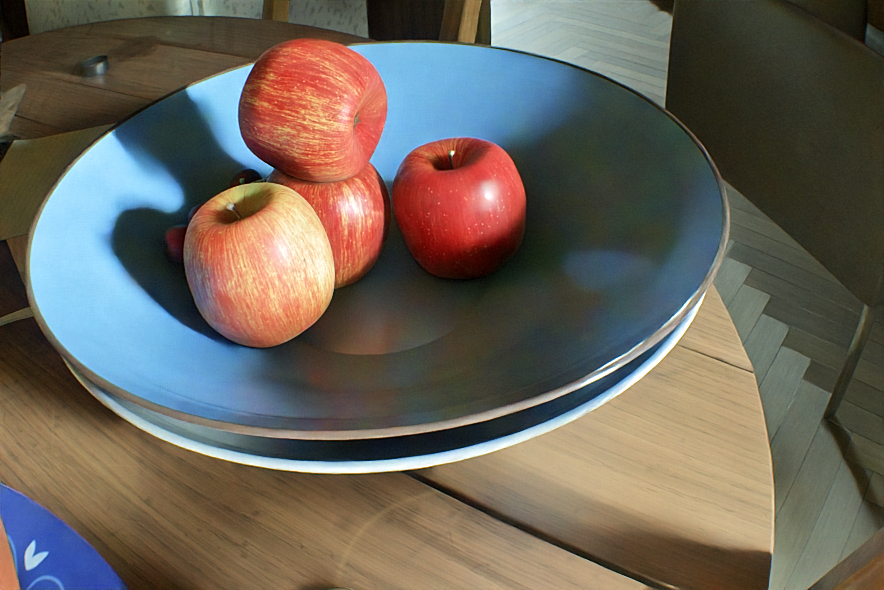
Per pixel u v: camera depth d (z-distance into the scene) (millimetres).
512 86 554
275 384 377
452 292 471
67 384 456
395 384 387
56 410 438
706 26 1416
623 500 378
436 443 340
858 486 1241
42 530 321
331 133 401
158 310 415
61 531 322
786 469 1298
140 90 829
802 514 1214
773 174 1356
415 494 388
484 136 549
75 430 425
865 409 1391
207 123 538
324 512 380
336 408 331
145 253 451
